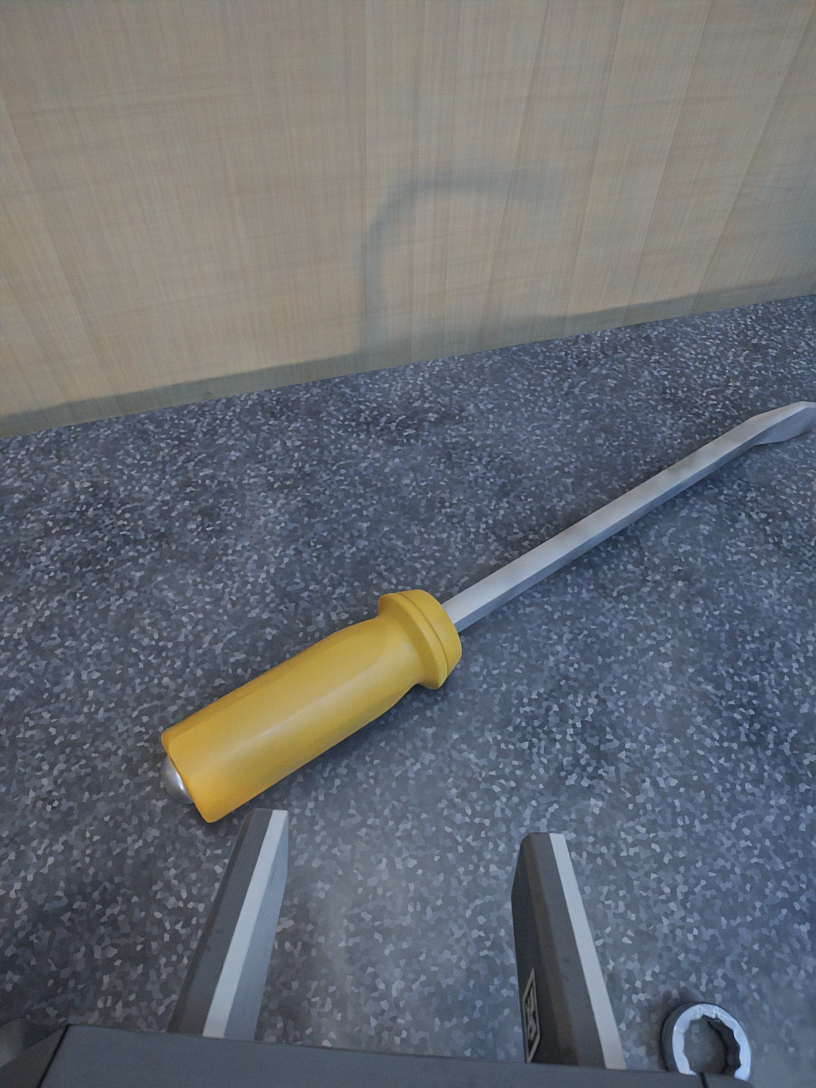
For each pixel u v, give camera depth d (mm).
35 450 318
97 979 205
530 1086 93
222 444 322
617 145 352
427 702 256
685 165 372
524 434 331
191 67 275
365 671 225
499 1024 201
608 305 435
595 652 269
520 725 252
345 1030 200
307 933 213
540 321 430
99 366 369
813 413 321
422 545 294
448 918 216
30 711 250
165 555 288
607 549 295
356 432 329
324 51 284
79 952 208
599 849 229
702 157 371
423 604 238
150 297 347
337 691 221
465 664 264
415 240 363
